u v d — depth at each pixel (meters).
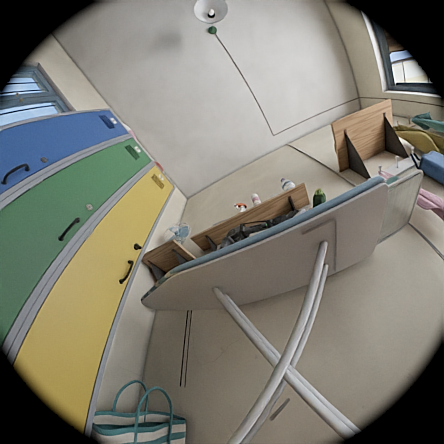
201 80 1.290
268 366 0.442
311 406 0.164
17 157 0.263
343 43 0.836
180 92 1.365
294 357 0.326
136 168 0.880
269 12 0.759
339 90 1.223
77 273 0.379
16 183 0.258
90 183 0.547
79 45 0.786
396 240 0.443
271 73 1.218
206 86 1.335
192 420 0.364
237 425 0.303
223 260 0.441
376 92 0.931
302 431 0.209
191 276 0.500
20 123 0.267
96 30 0.727
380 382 0.197
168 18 0.803
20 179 0.272
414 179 0.263
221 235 1.078
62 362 0.207
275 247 0.407
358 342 0.329
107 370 0.499
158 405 0.459
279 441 0.209
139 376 0.613
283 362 0.243
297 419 0.248
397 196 0.306
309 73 1.162
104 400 0.380
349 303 0.439
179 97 1.400
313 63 1.078
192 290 0.571
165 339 0.771
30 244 0.269
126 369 0.583
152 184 0.973
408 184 0.276
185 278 0.510
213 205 1.642
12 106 0.399
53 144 0.405
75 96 0.913
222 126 1.631
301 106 1.425
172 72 1.212
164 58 1.101
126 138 0.883
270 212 0.951
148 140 1.701
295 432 0.215
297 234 0.376
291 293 0.615
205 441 0.277
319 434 0.178
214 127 1.638
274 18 0.800
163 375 0.591
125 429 0.187
